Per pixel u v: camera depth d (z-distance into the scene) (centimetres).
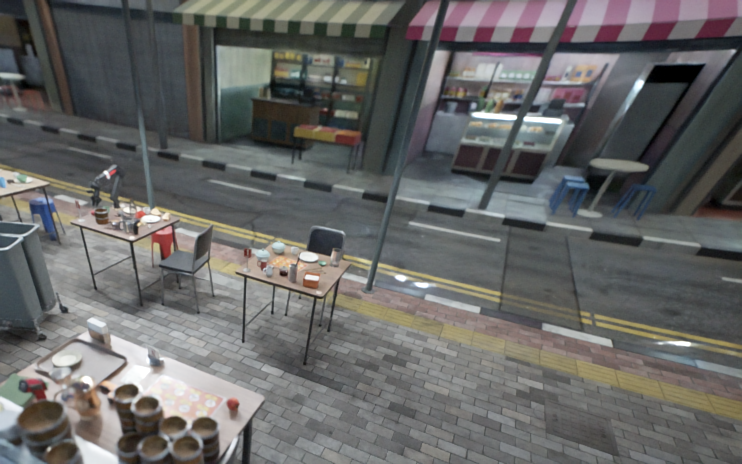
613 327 441.1
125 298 437.1
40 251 362.8
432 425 313.9
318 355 376.1
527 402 340.5
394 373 361.3
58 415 167.2
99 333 242.5
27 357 351.2
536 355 394.7
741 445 317.1
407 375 360.3
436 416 321.6
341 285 488.7
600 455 300.2
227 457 175.5
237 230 608.5
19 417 160.7
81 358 233.1
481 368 373.6
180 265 401.1
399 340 402.3
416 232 639.6
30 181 486.1
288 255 366.7
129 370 227.6
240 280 484.5
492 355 390.7
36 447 159.7
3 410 177.9
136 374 225.2
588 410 337.5
